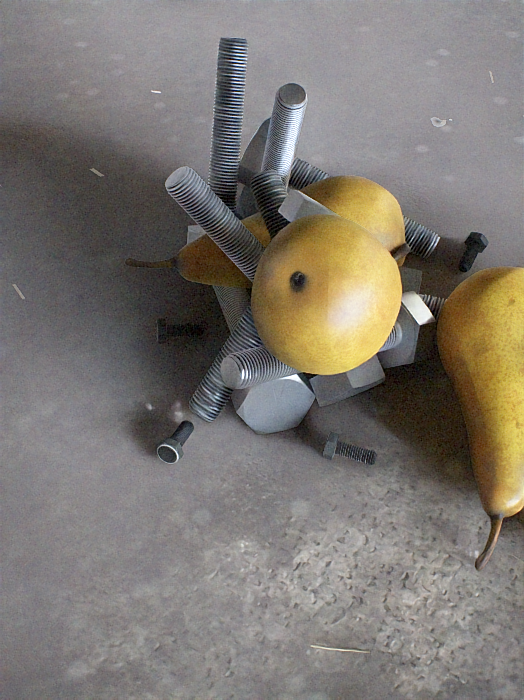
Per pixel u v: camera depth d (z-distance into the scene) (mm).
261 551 613
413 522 624
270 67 939
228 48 727
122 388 697
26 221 809
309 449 661
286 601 591
